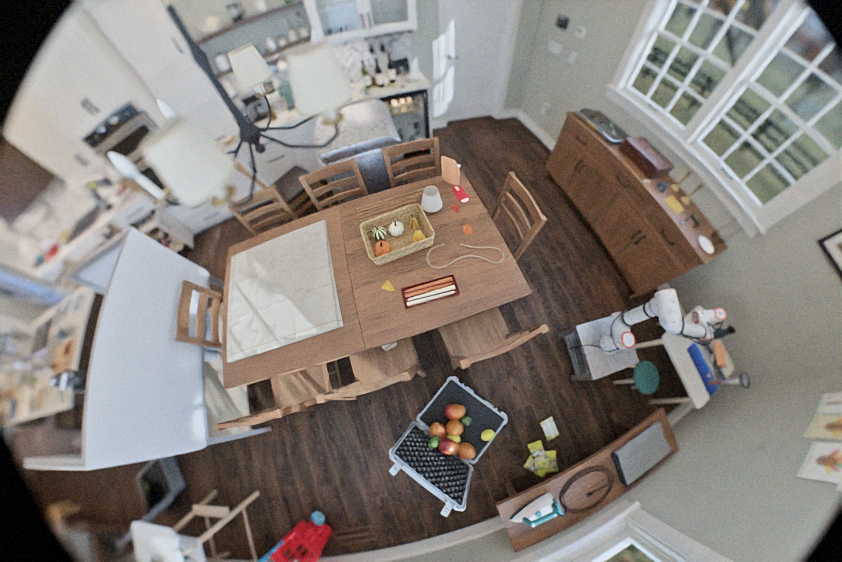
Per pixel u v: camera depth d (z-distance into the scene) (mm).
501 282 1215
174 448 720
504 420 1435
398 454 1092
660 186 1368
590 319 1865
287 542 1039
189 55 1038
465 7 1767
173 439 737
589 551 732
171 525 1037
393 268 1265
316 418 1584
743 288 1131
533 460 1387
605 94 1736
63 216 1397
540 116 2756
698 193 1310
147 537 553
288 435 1516
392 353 1368
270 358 1062
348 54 1853
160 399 760
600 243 2193
